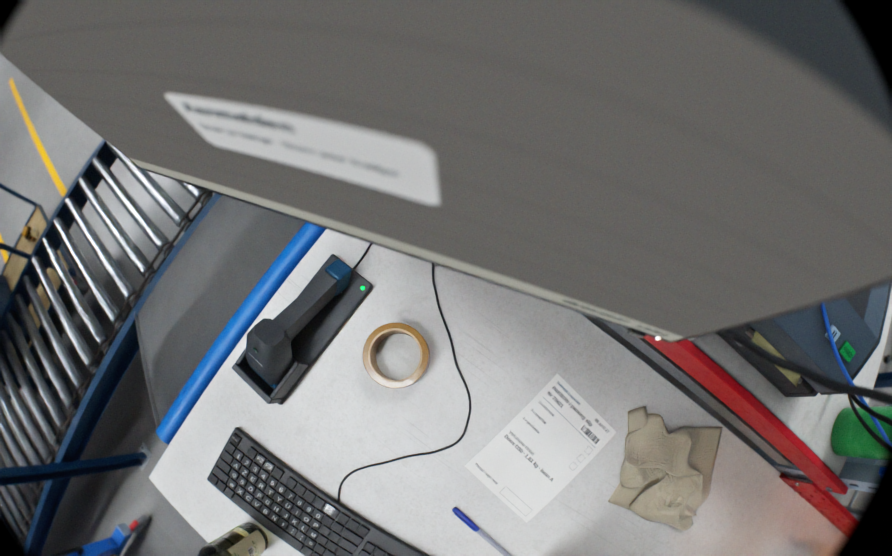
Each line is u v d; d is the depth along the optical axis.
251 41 0.123
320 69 0.131
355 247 0.752
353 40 0.111
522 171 0.155
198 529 0.645
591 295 0.272
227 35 0.122
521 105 0.117
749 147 0.089
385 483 0.657
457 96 0.124
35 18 0.119
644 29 0.073
